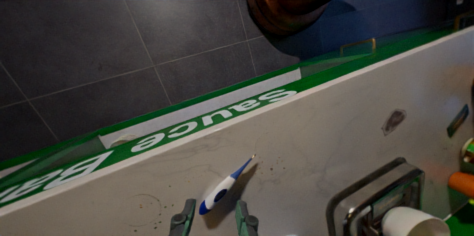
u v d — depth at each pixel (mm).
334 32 1203
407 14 1396
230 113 325
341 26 1211
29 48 719
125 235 217
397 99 334
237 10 956
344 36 1240
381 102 320
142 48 851
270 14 847
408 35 665
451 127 425
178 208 233
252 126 241
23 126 772
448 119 418
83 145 574
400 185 325
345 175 337
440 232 323
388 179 344
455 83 390
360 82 290
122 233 215
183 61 926
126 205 209
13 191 261
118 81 850
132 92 882
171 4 847
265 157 261
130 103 890
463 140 473
